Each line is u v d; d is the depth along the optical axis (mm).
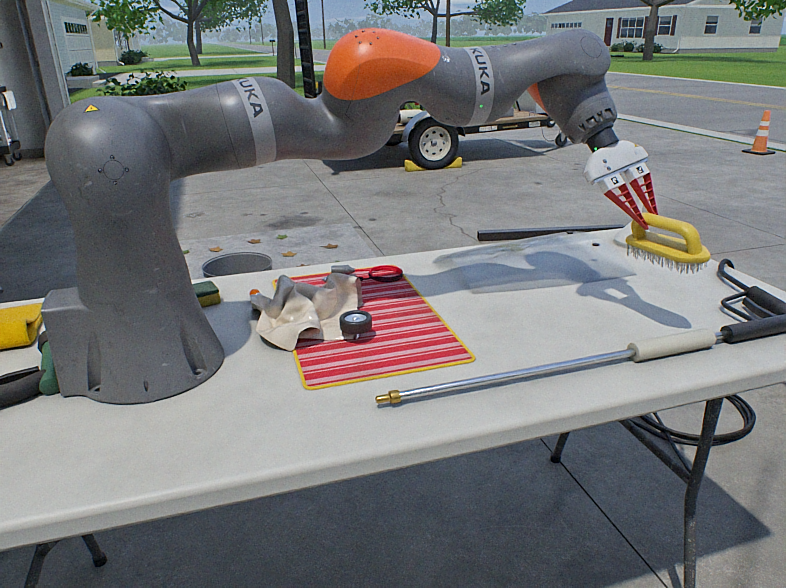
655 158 6268
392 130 1033
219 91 873
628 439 1954
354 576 1478
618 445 1926
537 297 1238
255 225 4281
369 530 1617
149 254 851
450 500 1716
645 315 1150
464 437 827
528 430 856
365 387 935
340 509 1692
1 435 834
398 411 873
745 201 4641
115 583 1467
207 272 2559
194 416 871
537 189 5099
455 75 970
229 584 1461
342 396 913
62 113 794
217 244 3902
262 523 1647
